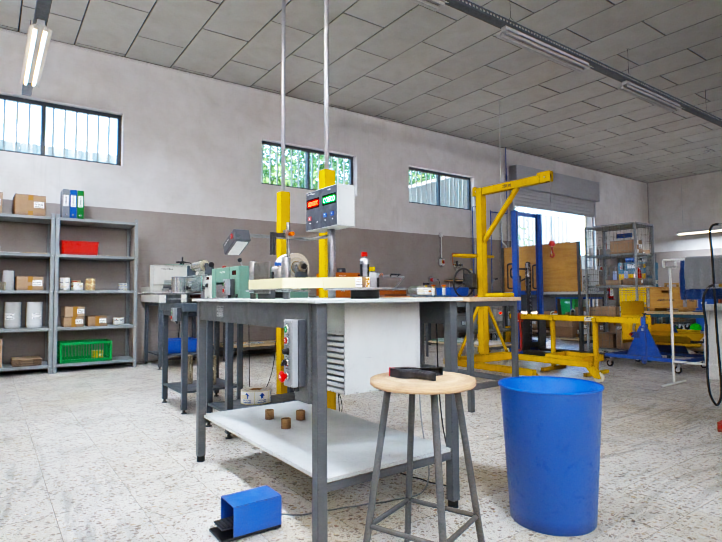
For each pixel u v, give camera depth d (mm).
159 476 2536
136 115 7043
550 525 1885
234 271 3256
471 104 8846
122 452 2929
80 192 6311
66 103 6566
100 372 6020
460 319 9766
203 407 2772
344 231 8930
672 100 7449
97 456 2857
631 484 2382
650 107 9035
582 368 6072
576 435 1872
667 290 6788
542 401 1890
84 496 2284
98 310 6662
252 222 7953
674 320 12141
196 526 1982
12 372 6053
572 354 6036
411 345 2164
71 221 6186
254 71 7480
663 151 11861
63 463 2739
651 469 2581
